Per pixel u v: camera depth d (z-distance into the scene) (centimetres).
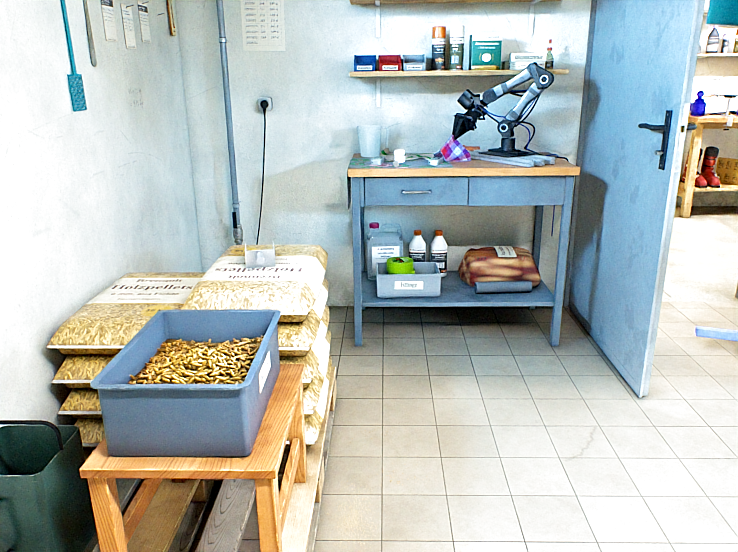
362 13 301.9
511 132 288.5
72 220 201.9
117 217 235.8
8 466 154.2
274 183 329.2
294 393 154.6
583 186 316.2
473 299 295.3
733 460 209.0
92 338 180.0
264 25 304.6
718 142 571.5
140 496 149.0
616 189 271.0
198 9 303.1
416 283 295.4
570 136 318.0
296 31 305.2
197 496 187.5
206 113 318.6
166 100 289.1
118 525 133.5
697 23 205.5
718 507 186.8
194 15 304.0
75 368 182.9
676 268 409.1
